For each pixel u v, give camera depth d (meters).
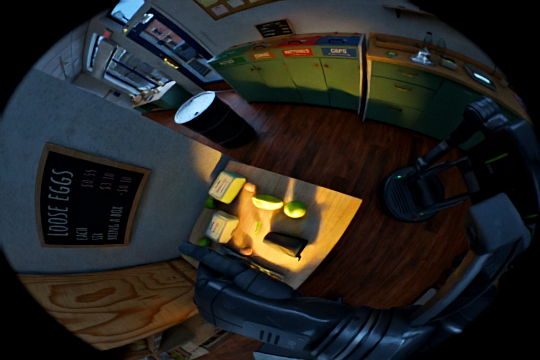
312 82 1.063
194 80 2.054
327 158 1.336
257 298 0.067
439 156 0.472
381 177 1.112
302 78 1.048
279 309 0.057
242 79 1.301
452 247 0.643
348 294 0.907
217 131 1.351
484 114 0.104
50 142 0.137
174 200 0.574
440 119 0.645
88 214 0.271
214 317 0.061
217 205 0.678
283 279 0.455
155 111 3.354
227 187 0.588
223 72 1.214
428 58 0.264
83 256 0.255
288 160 1.474
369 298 0.810
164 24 0.539
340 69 0.771
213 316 0.061
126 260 0.427
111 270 0.345
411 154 1.030
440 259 0.664
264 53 0.809
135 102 2.919
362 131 1.259
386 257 0.911
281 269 0.499
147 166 0.422
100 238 0.311
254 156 1.631
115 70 1.766
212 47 1.096
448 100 0.437
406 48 0.337
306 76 1.001
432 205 0.630
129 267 0.441
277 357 0.238
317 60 0.753
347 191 1.202
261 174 0.634
